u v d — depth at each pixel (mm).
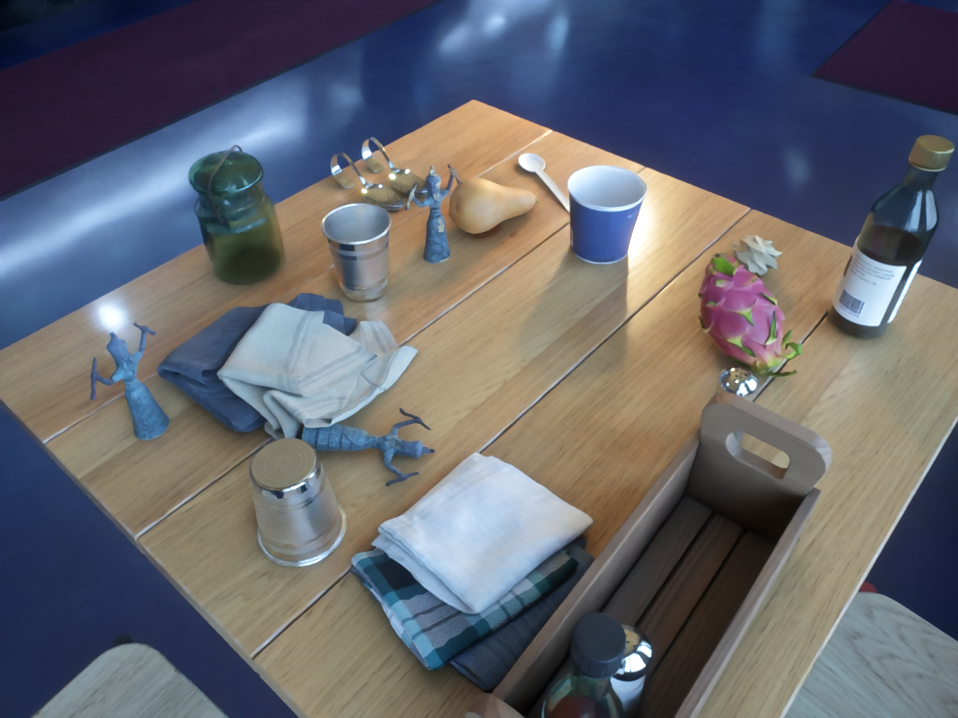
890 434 734
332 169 1051
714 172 2492
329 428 711
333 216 856
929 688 855
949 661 876
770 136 2653
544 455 720
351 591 624
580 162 1093
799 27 3317
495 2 3563
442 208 1015
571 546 633
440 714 554
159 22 3422
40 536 1546
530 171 1068
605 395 774
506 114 1197
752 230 972
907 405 760
